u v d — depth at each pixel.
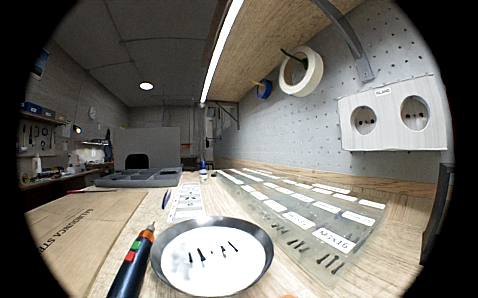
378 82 0.106
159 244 0.092
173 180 0.361
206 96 0.570
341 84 0.172
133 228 0.131
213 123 1.396
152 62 1.736
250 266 0.083
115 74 1.690
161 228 0.146
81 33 0.475
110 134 2.477
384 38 0.066
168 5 0.752
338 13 0.107
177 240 0.113
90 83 1.403
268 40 0.232
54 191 0.647
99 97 1.817
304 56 0.212
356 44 0.114
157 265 0.068
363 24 0.086
